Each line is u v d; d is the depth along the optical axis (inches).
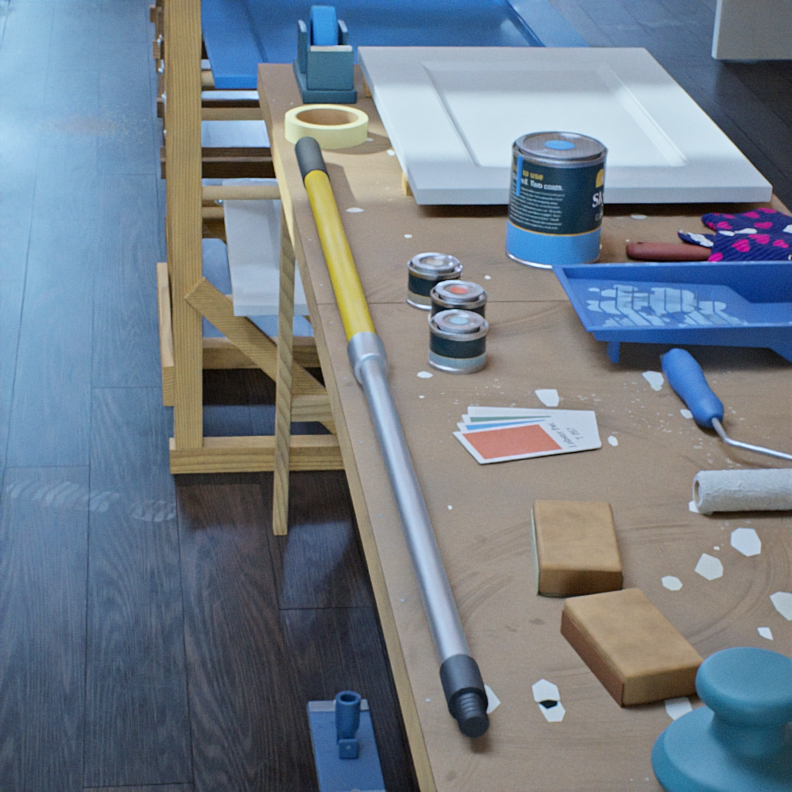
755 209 88.19
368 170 93.08
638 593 56.06
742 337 72.90
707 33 239.43
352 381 71.20
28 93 206.10
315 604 114.57
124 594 114.81
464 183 87.22
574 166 80.22
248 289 124.25
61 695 105.12
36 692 105.29
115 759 100.07
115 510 124.06
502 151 92.81
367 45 124.57
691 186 88.05
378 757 100.27
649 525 62.09
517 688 53.39
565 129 96.36
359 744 101.20
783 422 69.36
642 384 71.88
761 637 56.23
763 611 57.55
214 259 164.40
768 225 86.29
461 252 83.58
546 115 98.40
